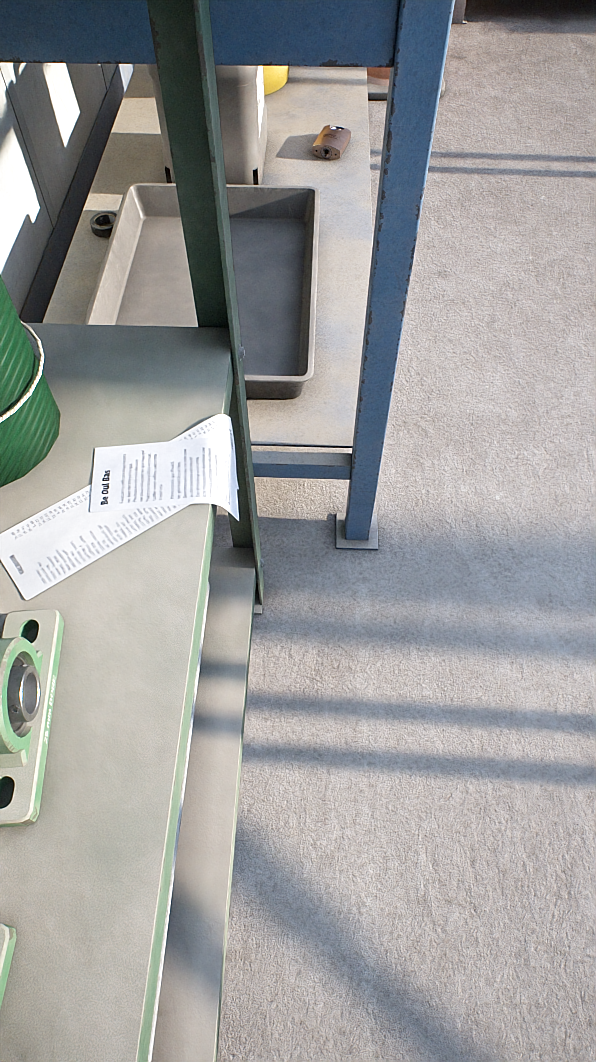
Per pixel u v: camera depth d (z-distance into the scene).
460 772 0.936
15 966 0.373
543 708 0.984
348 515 1.074
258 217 1.290
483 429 1.272
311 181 1.368
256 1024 0.785
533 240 1.586
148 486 0.548
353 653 1.032
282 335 1.118
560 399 1.313
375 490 1.015
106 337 0.645
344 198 1.335
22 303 1.315
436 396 1.319
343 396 1.048
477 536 1.144
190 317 1.143
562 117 1.888
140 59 0.549
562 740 0.959
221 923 0.736
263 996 0.799
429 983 0.805
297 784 0.929
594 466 1.224
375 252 0.680
